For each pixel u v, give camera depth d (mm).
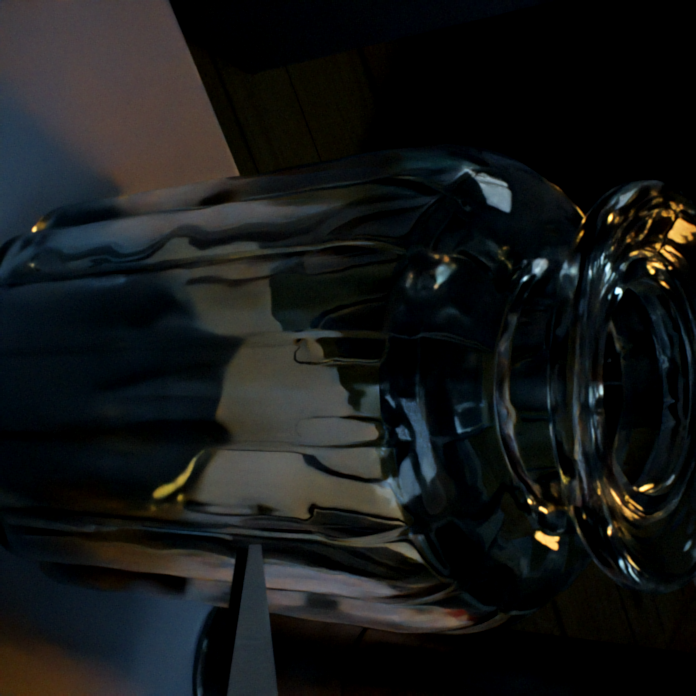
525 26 1560
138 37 329
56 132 306
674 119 1330
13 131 296
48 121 305
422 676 301
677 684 265
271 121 1512
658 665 272
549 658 287
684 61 1370
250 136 1481
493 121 1493
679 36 1396
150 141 331
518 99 1490
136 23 329
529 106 1472
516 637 300
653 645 2330
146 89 331
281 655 329
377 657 312
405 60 1674
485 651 297
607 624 2182
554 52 1501
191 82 344
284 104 1533
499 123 1485
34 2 302
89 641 309
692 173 1274
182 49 342
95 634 311
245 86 1477
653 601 2336
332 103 1609
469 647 301
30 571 296
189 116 343
